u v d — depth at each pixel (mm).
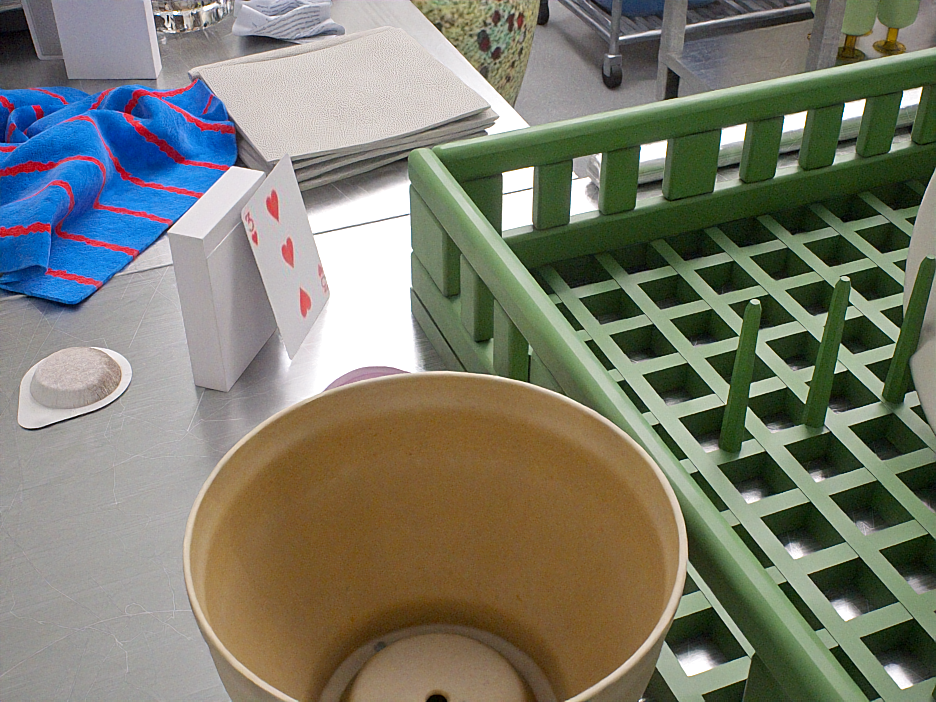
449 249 601
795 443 570
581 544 469
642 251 707
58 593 519
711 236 707
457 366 620
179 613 510
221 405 615
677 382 622
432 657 472
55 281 697
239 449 432
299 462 459
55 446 592
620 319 671
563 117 2802
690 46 2697
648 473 427
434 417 473
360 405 464
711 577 407
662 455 438
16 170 744
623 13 2923
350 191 779
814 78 679
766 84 672
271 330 659
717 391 598
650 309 651
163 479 573
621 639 443
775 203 721
